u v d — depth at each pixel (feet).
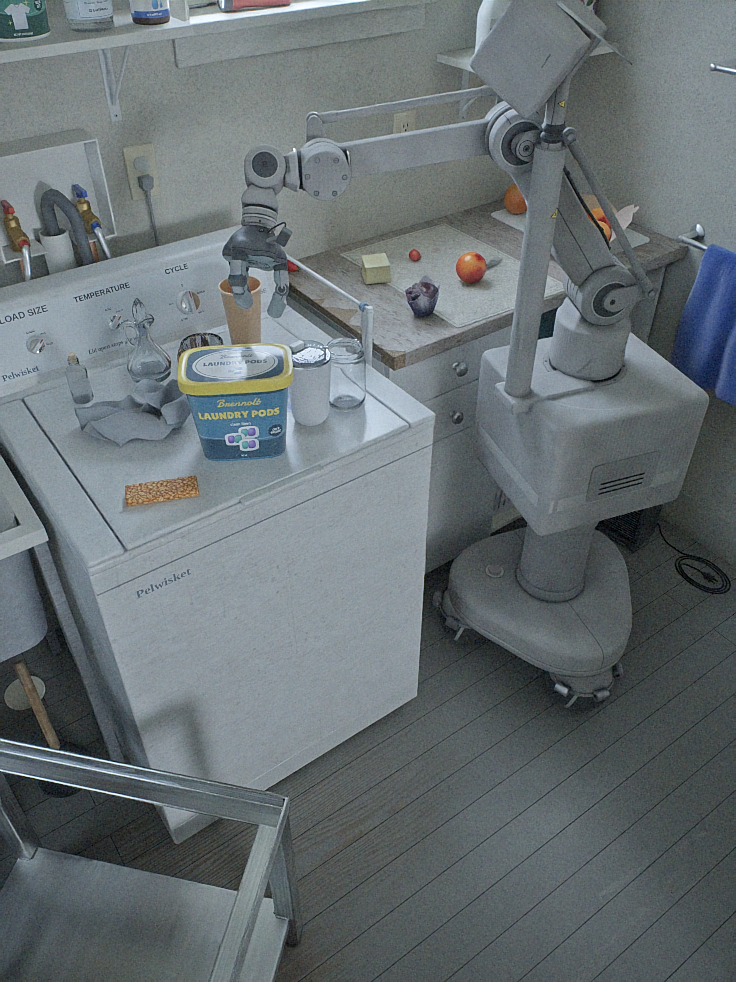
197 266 5.737
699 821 6.152
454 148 4.625
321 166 4.413
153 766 5.282
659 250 7.146
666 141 7.074
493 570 6.954
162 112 5.723
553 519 5.569
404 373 6.071
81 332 5.403
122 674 4.652
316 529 4.977
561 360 5.491
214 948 5.006
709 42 6.440
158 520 4.291
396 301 6.438
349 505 5.042
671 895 5.736
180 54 5.543
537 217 4.547
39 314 5.245
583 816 6.188
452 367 6.352
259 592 4.977
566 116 7.845
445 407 6.572
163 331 5.695
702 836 6.063
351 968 5.388
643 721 6.827
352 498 5.023
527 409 5.329
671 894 5.741
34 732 6.781
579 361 5.402
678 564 8.214
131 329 5.574
